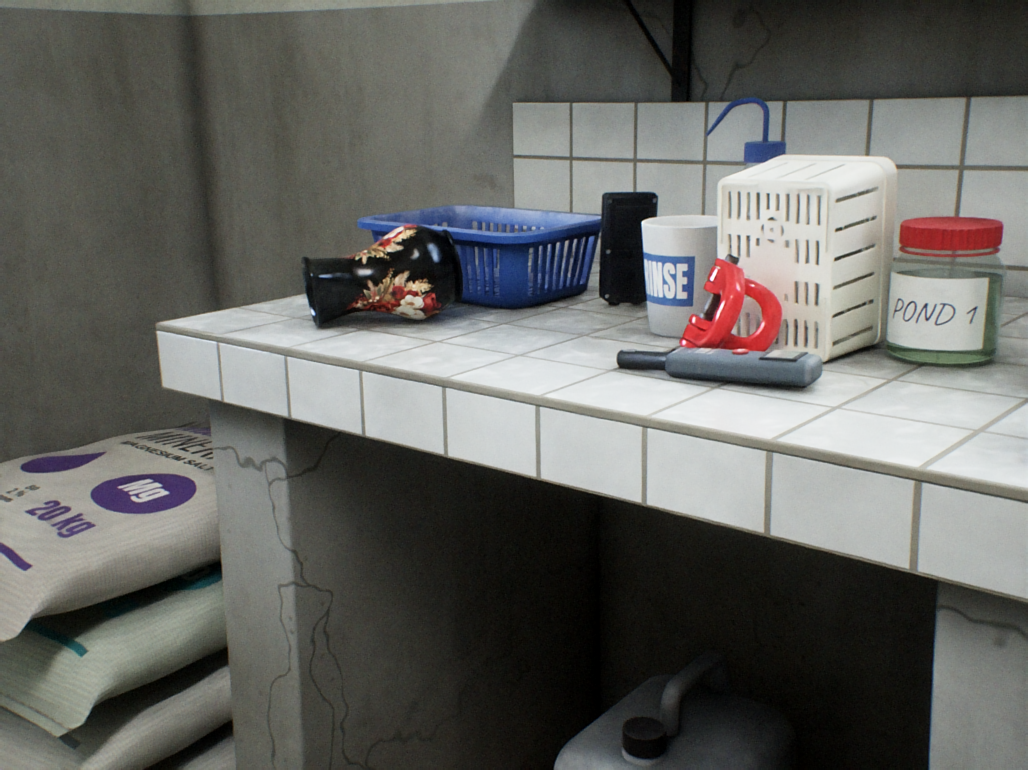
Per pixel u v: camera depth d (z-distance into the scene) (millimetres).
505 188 1706
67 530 1525
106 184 1983
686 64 1480
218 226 2131
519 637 1612
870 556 807
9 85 1843
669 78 1507
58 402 1973
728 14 1442
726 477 864
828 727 1559
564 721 1725
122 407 2063
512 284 1286
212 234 2146
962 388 956
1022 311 1225
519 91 1656
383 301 1219
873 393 947
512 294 1291
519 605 1602
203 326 1248
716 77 1467
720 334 1004
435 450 1046
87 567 1474
